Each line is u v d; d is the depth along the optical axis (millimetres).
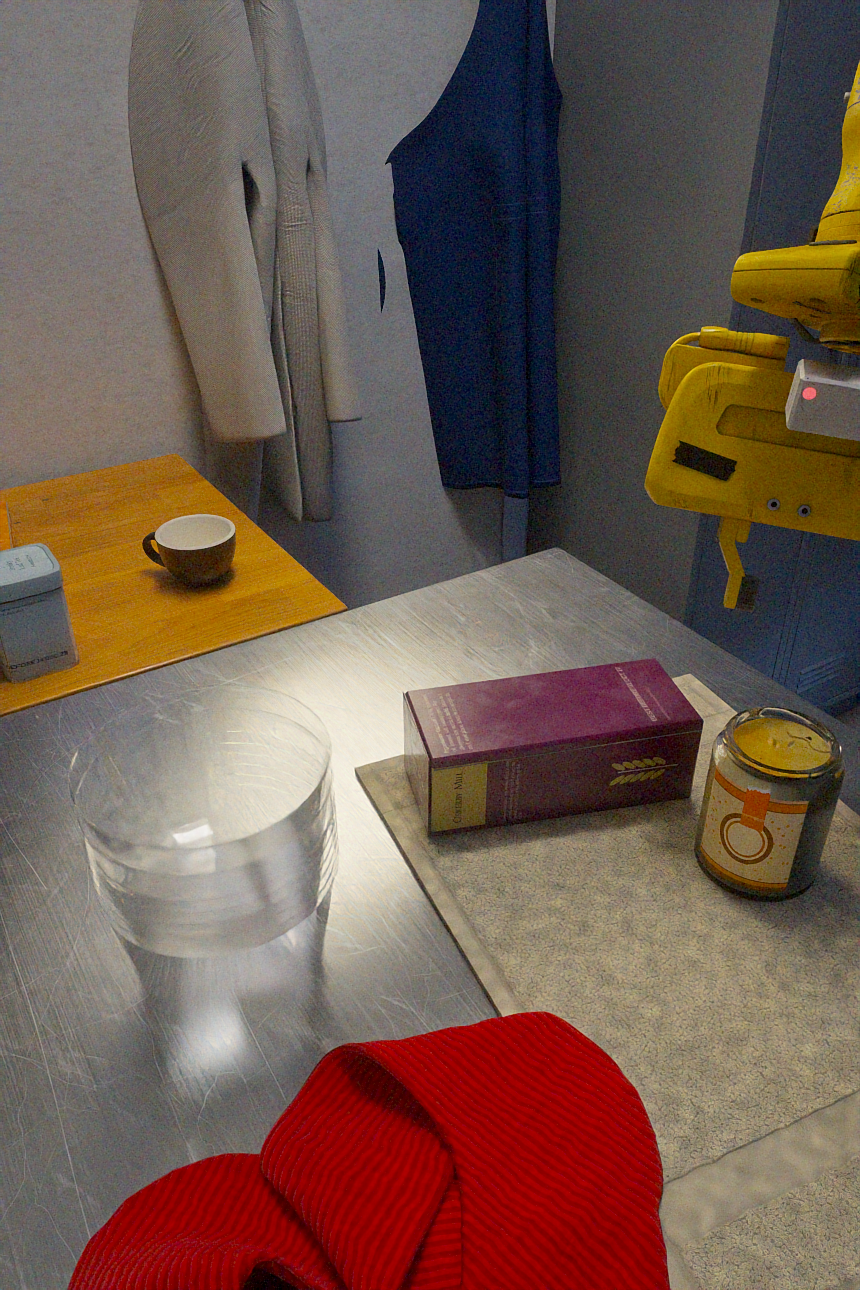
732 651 1876
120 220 1395
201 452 1617
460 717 603
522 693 624
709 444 506
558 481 1832
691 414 505
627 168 1557
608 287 1669
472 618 830
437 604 849
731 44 1339
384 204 1590
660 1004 505
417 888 578
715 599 1772
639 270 1598
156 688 746
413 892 575
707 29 1363
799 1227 414
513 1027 480
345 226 1573
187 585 1205
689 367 514
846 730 702
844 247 431
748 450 503
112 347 1467
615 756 599
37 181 1319
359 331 1669
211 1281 360
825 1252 405
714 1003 506
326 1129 440
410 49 1501
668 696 621
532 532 2063
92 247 1391
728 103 1369
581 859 591
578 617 831
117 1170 439
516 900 564
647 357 1639
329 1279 393
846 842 603
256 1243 406
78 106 1305
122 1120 458
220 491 1594
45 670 1043
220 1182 429
